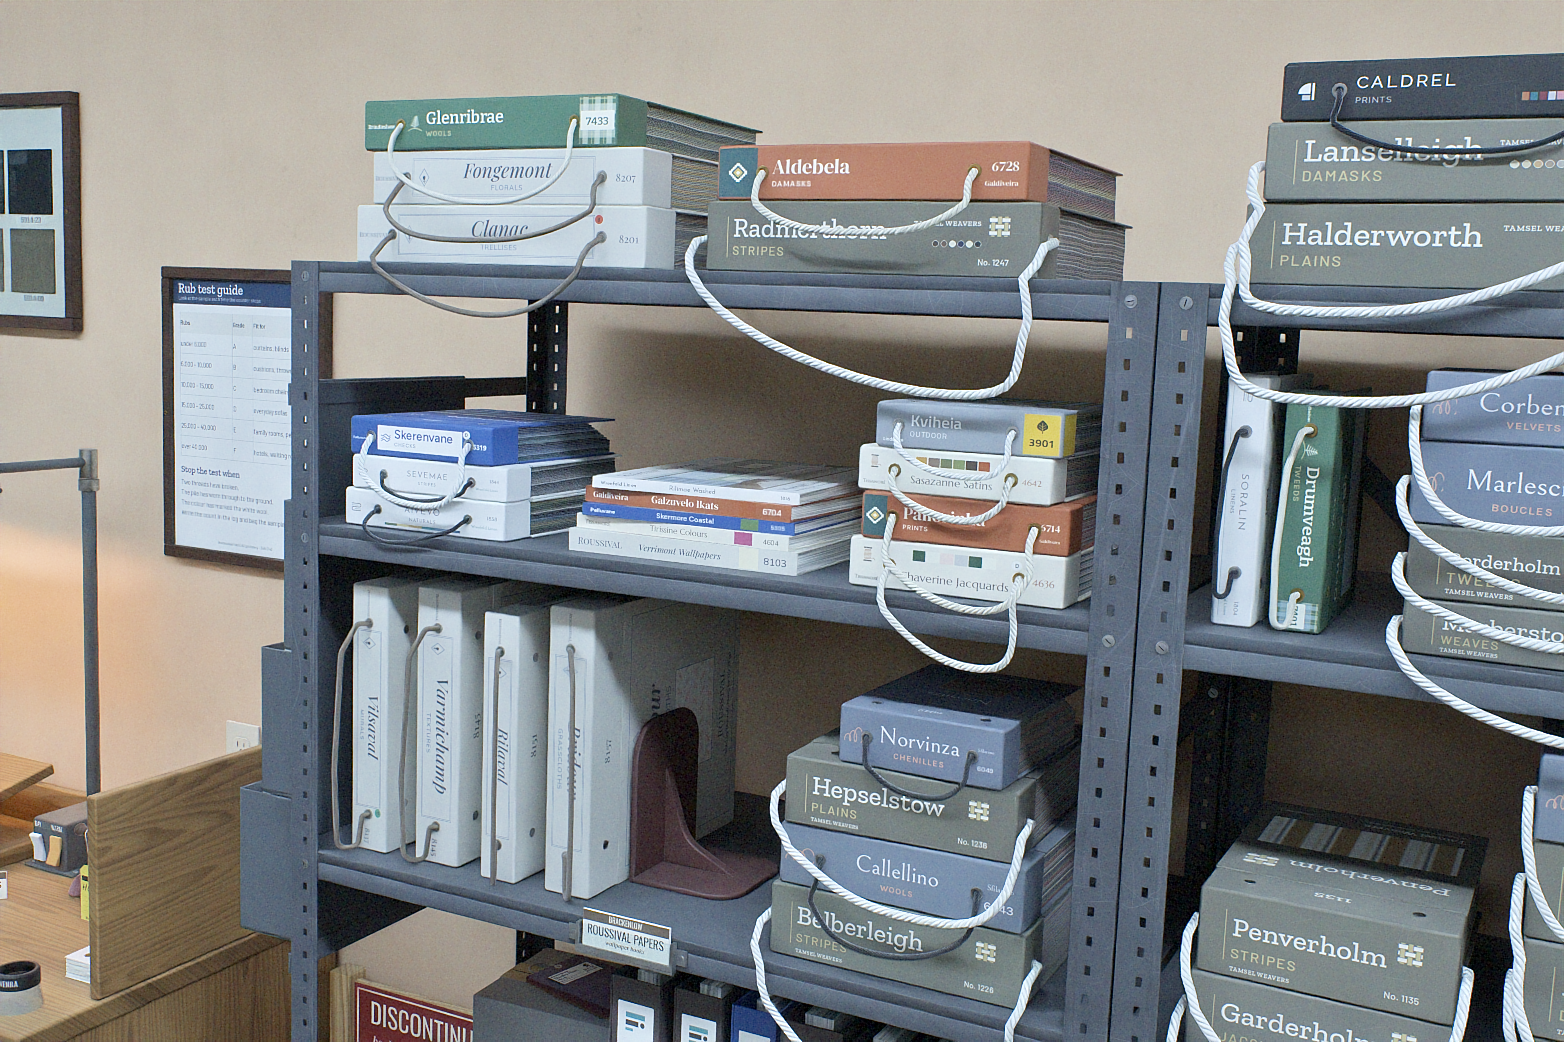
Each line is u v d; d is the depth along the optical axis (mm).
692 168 1579
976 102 1861
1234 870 1341
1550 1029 1190
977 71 1857
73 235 2546
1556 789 1172
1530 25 1592
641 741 1650
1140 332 1260
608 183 1509
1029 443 1334
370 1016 2374
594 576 1522
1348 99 1197
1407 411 1678
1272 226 1234
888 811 1425
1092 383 1830
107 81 2503
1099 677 1302
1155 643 1278
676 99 2043
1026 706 1455
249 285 2392
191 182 2442
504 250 1568
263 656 1783
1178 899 1677
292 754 1722
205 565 2506
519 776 1634
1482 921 1692
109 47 2494
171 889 2123
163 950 2121
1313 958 1266
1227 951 1298
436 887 1649
